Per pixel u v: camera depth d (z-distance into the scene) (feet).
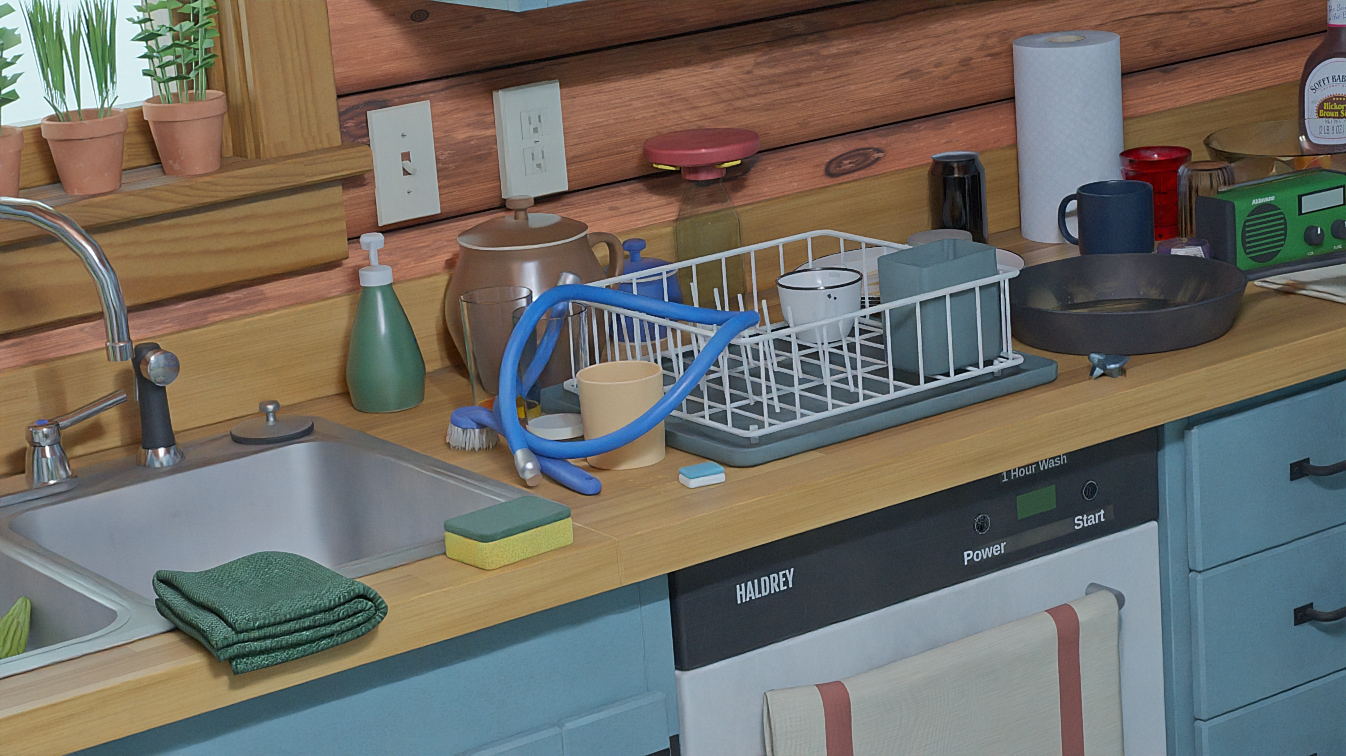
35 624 8.748
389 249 10.538
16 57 9.453
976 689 9.461
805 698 9.097
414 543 9.456
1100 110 11.612
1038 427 9.467
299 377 10.263
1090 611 9.700
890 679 9.245
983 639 9.470
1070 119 11.596
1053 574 9.827
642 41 11.118
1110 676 9.801
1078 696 9.732
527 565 8.427
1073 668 9.697
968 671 9.420
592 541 8.583
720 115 11.221
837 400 9.778
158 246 9.892
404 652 8.414
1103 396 9.623
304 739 8.272
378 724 8.404
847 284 10.121
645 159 11.106
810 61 11.427
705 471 8.995
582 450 9.084
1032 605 9.795
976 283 9.648
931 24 11.761
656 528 8.665
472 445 9.556
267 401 9.884
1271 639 10.372
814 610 9.250
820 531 9.212
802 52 11.414
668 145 10.749
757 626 9.130
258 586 8.159
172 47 9.802
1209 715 10.255
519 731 8.687
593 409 9.217
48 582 8.625
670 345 9.823
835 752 9.164
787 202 11.352
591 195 11.020
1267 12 12.801
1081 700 9.743
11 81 9.458
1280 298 10.657
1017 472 9.644
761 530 8.890
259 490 9.698
